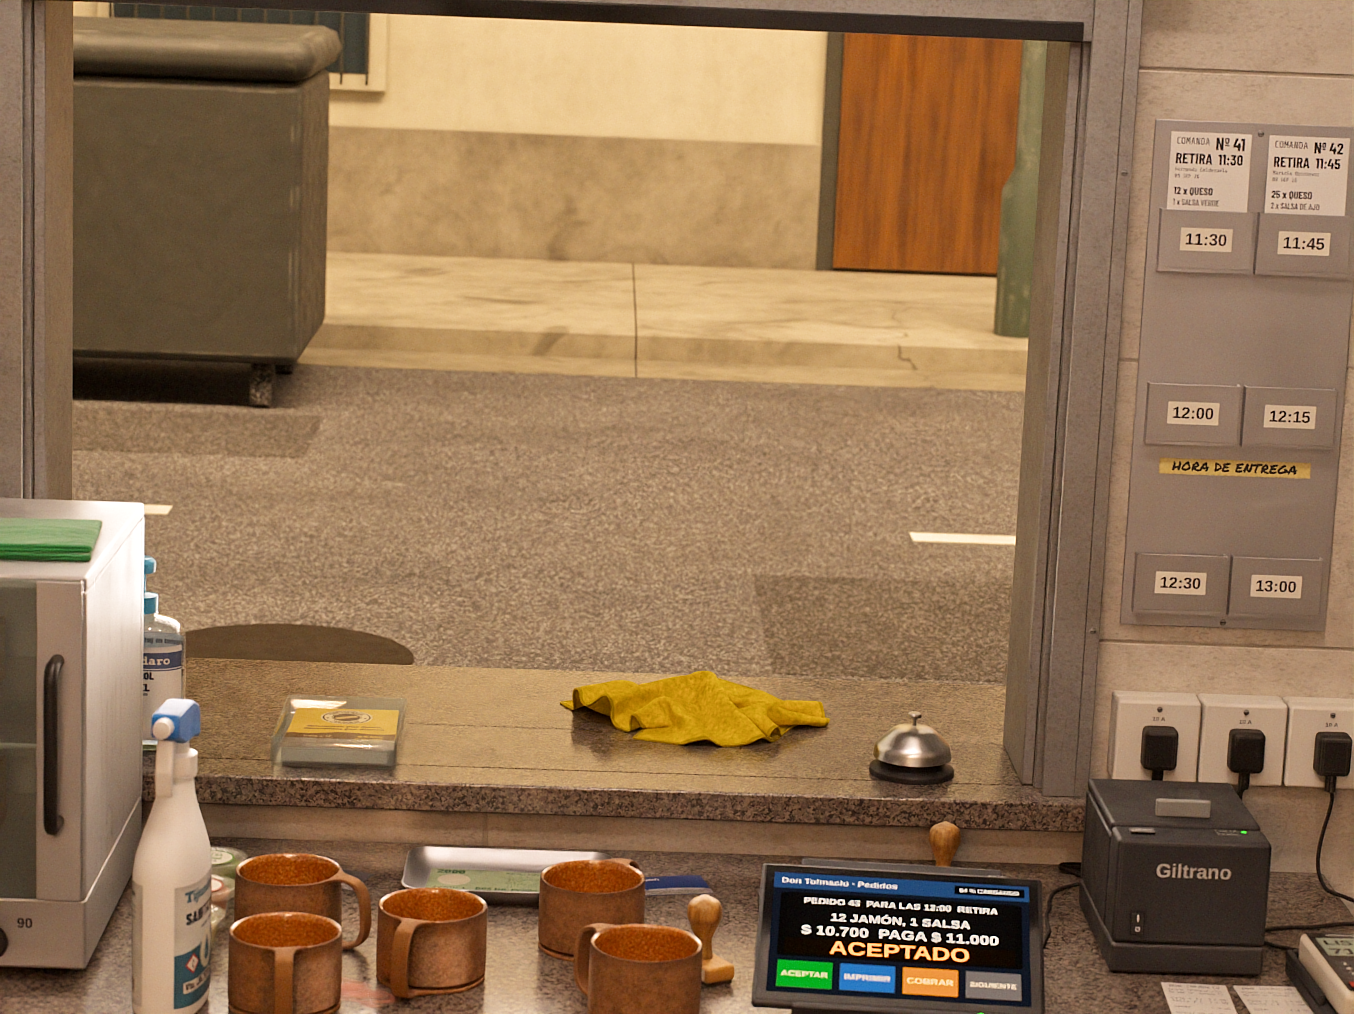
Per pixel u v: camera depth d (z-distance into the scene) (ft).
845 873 8.958
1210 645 10.004
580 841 10.084
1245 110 9.661
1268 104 9.659
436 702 10.791
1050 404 9.831
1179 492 9.883
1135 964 9.083
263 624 25.250
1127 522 9.899
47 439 9.822
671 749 10.323
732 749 10.354
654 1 9.470
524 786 9.840
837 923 8.789
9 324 9.590
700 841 10.093
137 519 9.333
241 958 8.422
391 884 9.629
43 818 8.400
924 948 8.709
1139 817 9.206
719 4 9.476
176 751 8.390
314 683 10.977
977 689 11.283
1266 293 9.762
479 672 11.227
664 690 10.684
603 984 8.459
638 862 9.950
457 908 8.928
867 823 9.886
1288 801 10.110
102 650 8.750
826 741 10.501
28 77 9.526
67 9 9.902
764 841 10.098
